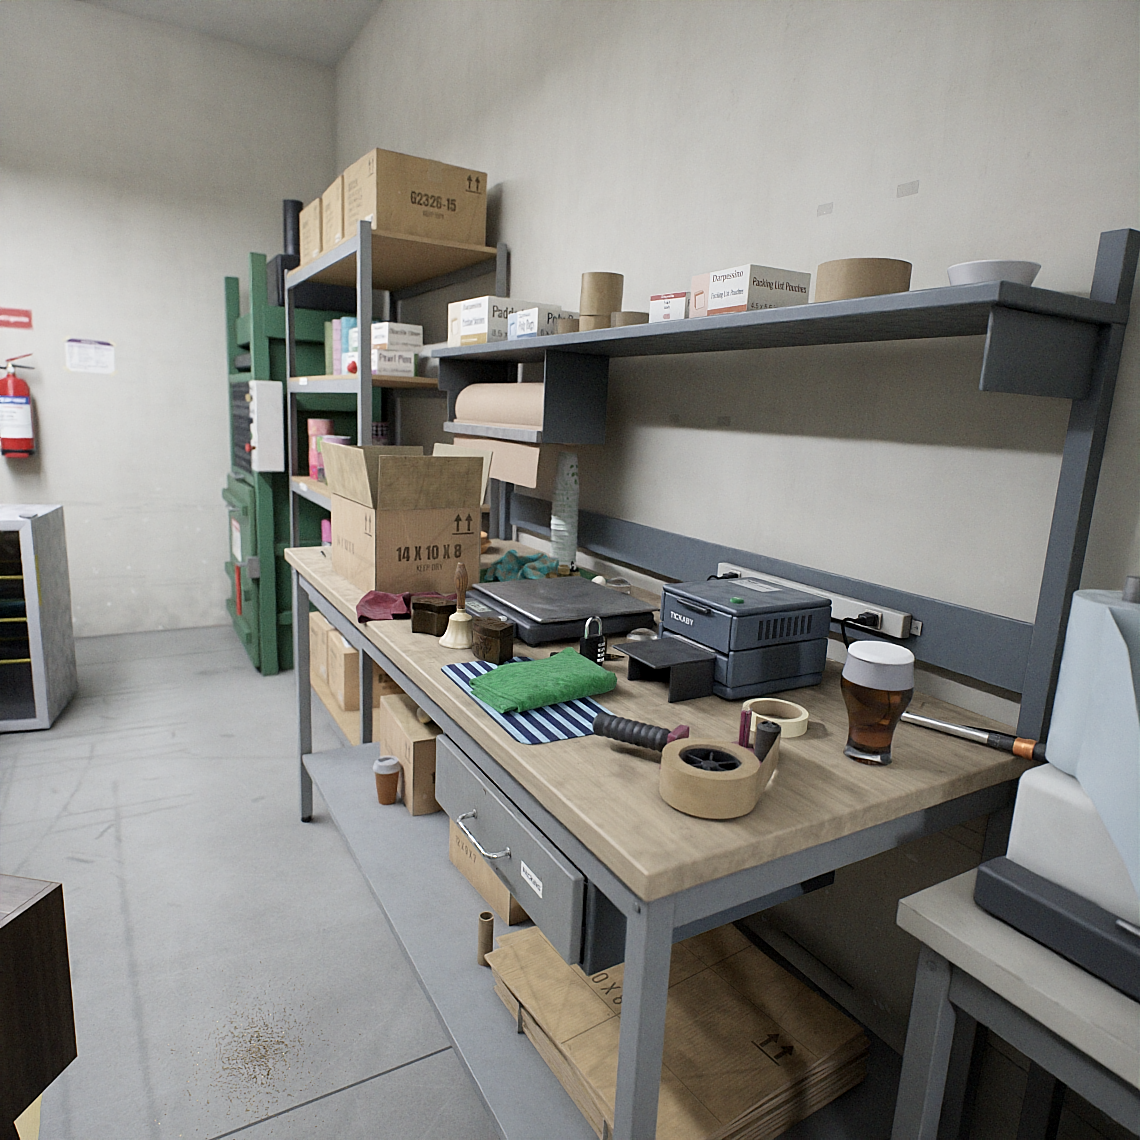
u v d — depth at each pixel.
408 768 2.149
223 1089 1.544
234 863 2.292
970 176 1.251
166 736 3.116
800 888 1.154
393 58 3.561
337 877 2.248
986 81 1.219
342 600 1.799
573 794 0.936
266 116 4.282
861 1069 1.328
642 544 2.023
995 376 0.952
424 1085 1.575
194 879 2.207
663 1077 1.208
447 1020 1.434
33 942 1.240
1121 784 0.801
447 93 3.050
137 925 2.006
